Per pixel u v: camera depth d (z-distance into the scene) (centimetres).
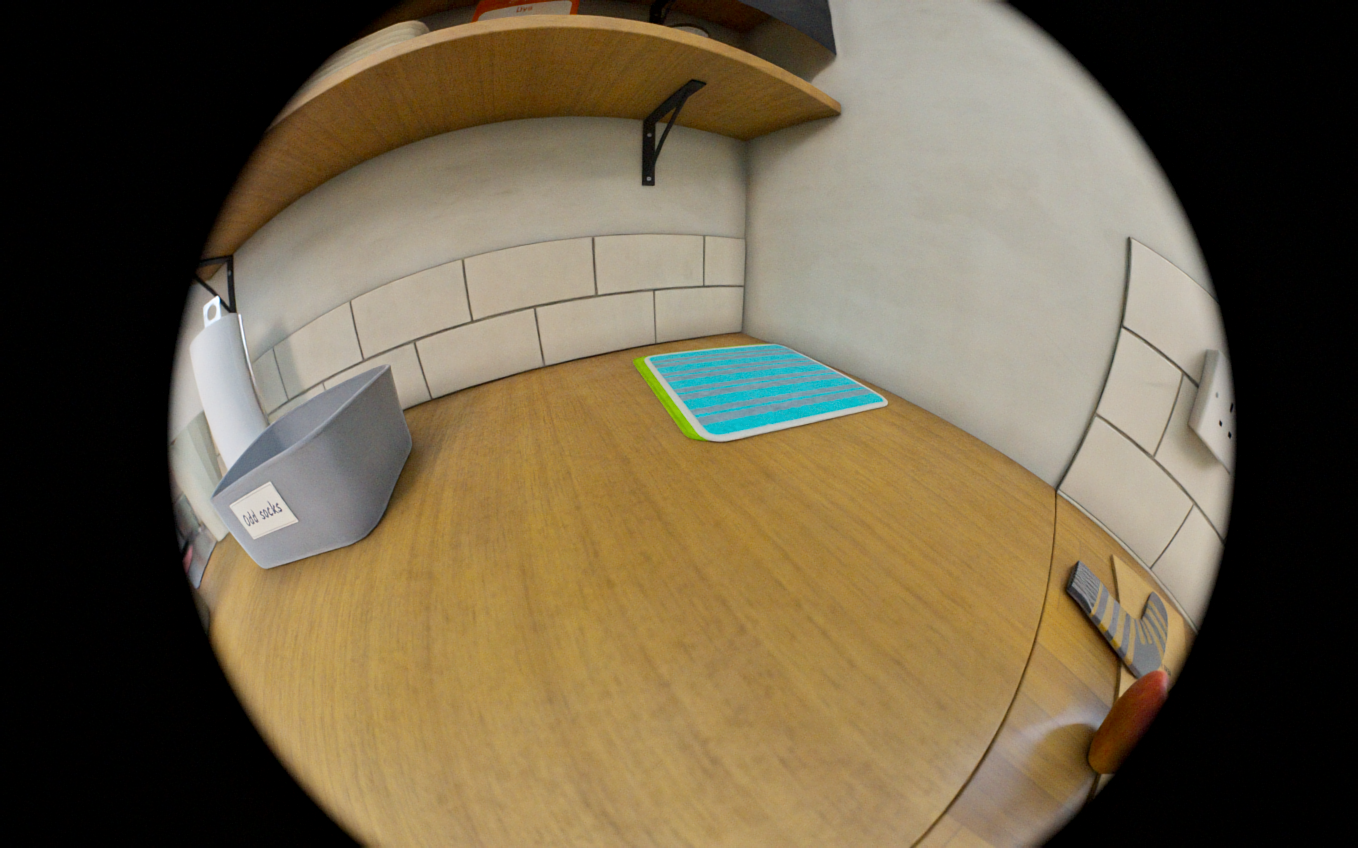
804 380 38.2
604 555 16.3
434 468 22.0
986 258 20.0
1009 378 22.4
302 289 13.2
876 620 12.3
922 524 17.6
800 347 50.3
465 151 20.8
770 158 38.5
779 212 42.7
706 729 8.5
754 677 10.6
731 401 32.3
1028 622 9.0
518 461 23.6
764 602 13.9
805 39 17.5
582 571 15.2
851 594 13.8
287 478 7.0
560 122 25.5
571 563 15.6
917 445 26.1
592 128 28.4
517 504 19.3
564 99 20.3
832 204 34.1
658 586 14.7
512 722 7.5
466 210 26.3
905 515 18.5
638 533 17.8
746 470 23.2
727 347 50.3
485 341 37.0
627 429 28.2
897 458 24.3
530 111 20.8
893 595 13.4
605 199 36.5
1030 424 21.0
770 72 17.3
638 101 24.5
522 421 29.5
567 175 31.4
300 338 15.7
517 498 19.8
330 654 5.2
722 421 28.6
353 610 8.6
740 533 17.9
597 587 14.4
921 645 10.5
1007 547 14.3
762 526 18.4
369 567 11.8
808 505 19.9
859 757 6.6
